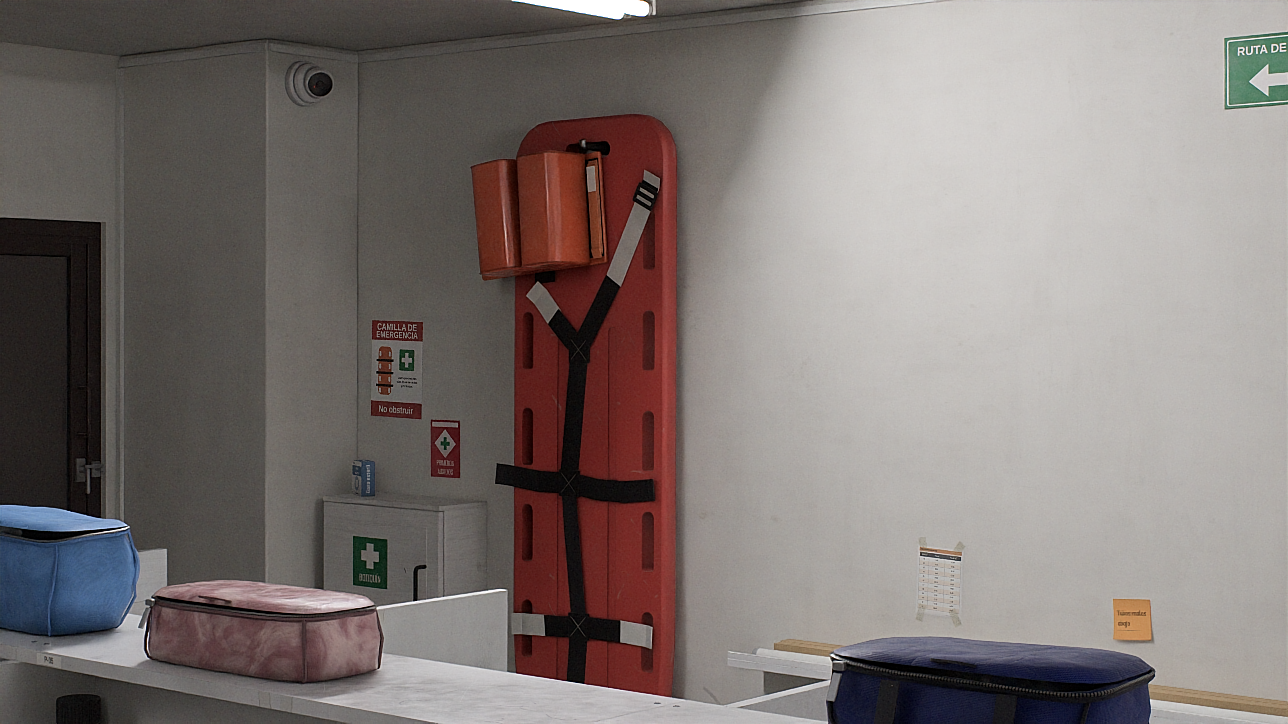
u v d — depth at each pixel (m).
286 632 2.273
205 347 5.101
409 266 5.070
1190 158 3.780
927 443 4.142
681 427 4.539
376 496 5.029
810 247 4.315
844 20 4.254
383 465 5.137
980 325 4.062
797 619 4.348
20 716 2.511
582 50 4.706
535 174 4.514
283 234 4.991
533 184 4.517
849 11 4.246
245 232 4.999
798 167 4.332
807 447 4.327
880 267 4.207
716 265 4.472
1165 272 3.814
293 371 5.023
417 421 5.059
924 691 1.761
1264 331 3.696
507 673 2.344
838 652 1.829
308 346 5.059
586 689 2.247
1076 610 3.938
